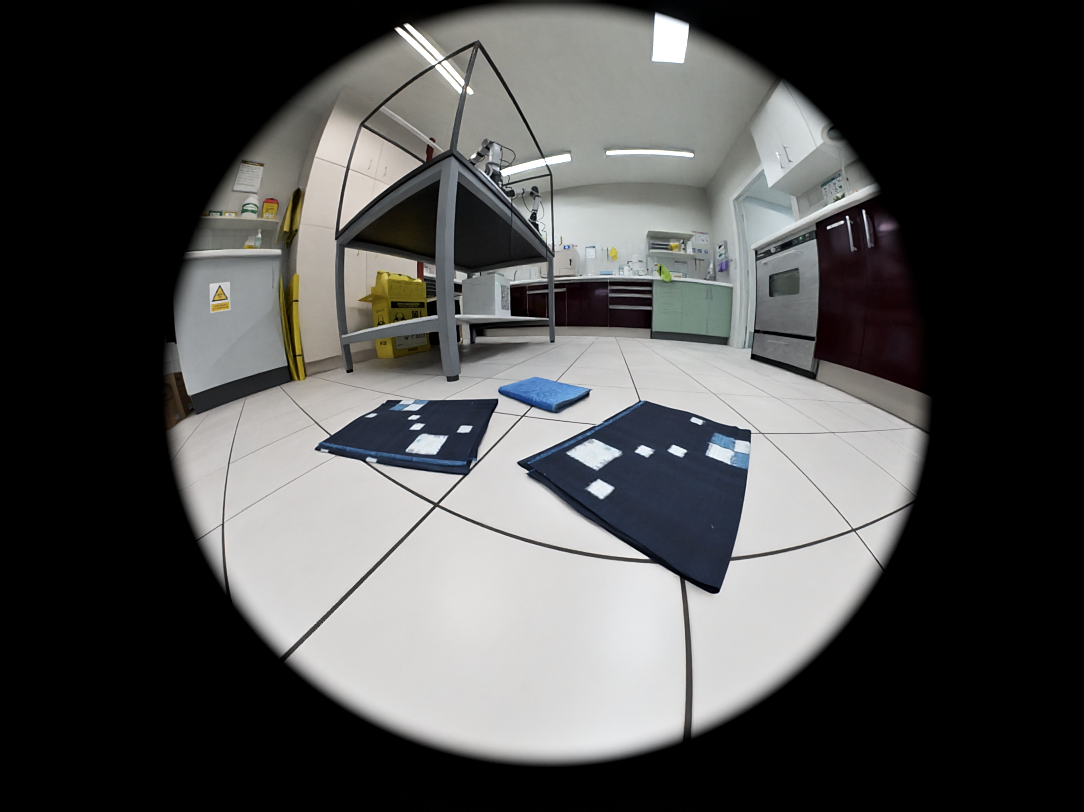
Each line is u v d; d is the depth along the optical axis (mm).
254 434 211
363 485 187
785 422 282
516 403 473
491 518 174
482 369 847
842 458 130
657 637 61
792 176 427
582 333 2884
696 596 81
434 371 844
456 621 77
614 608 88
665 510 162
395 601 78
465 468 241
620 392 530
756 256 905
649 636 64
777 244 678
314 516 119
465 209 819
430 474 230
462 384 634
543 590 106
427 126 1038
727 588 76
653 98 744
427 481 217
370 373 873
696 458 231
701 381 609
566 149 1736
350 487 178
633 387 569
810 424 249
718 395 472
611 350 1365
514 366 888
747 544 104
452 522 164
